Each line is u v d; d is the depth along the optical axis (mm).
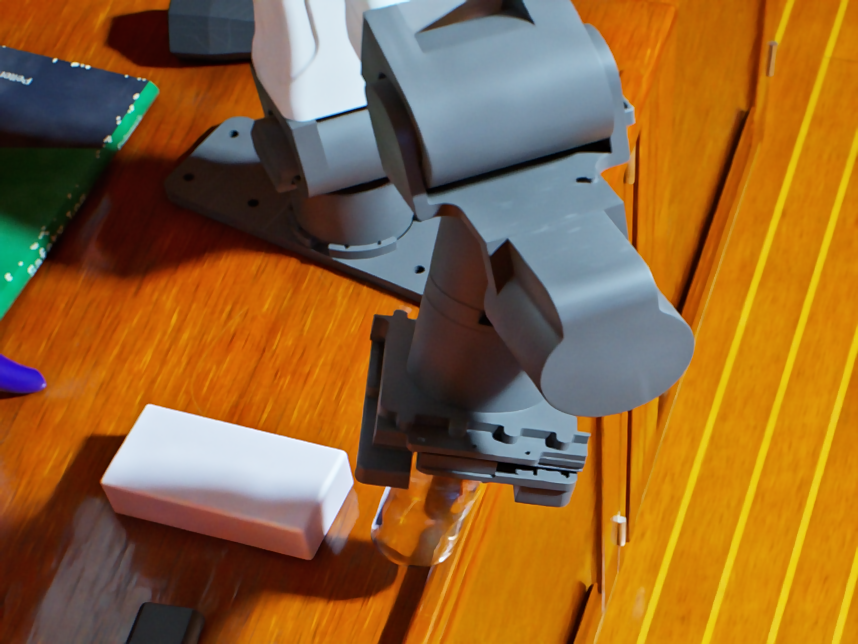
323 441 1111
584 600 1800
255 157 1192
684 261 1878
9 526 1086
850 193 2306
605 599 1912
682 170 1698
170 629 1036
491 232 766
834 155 2332
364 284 1161
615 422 1652
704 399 2175
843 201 2301
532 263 754
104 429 1115
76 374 1132
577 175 785
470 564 1077
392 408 856
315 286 1160
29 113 1201
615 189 1206
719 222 1997
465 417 860
